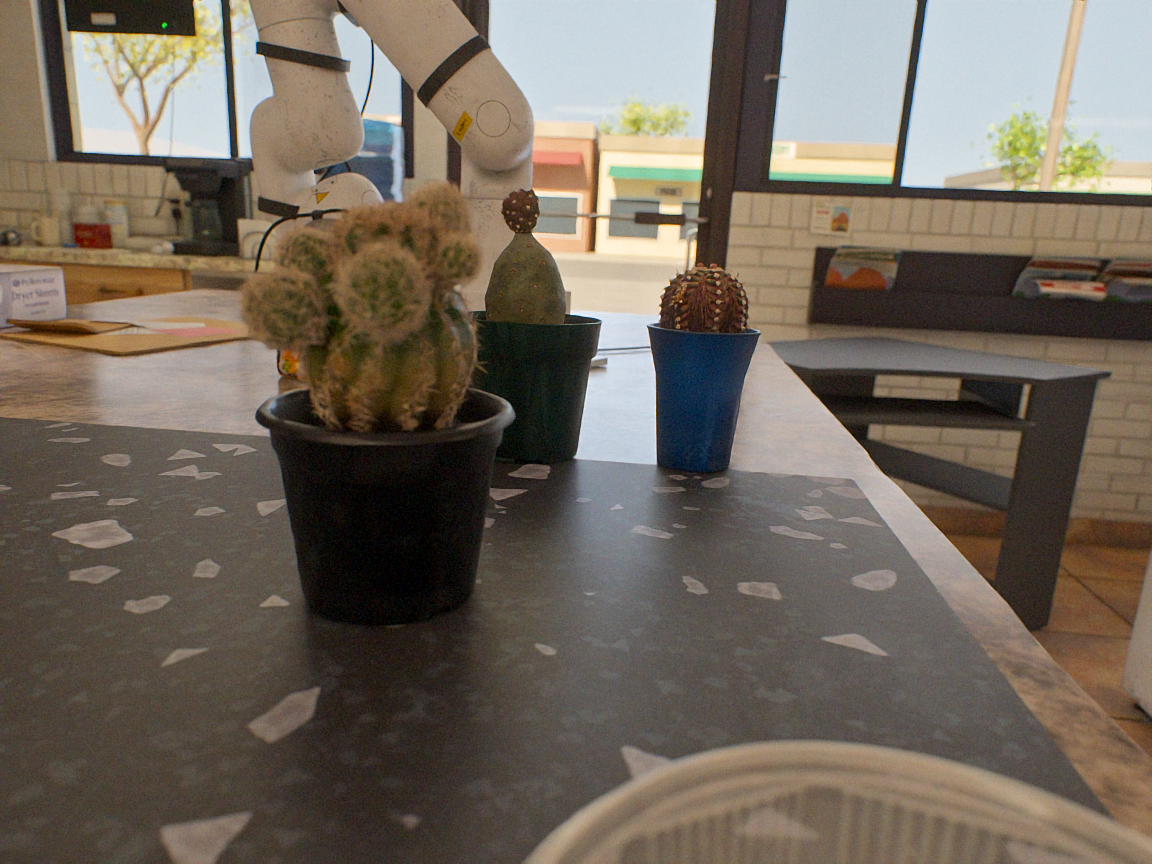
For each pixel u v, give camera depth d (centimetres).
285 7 83.3
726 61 291.9
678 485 53.2
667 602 36.4
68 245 294.0
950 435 305.3
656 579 38.7
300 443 30.6
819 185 293.2
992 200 288.0
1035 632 236.2
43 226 294.1
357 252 27.9
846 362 213.7
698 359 53.7
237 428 62.5
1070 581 273.7
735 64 284.9
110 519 43.0
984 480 239.8
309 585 33.5
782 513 48.8
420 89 77.7
